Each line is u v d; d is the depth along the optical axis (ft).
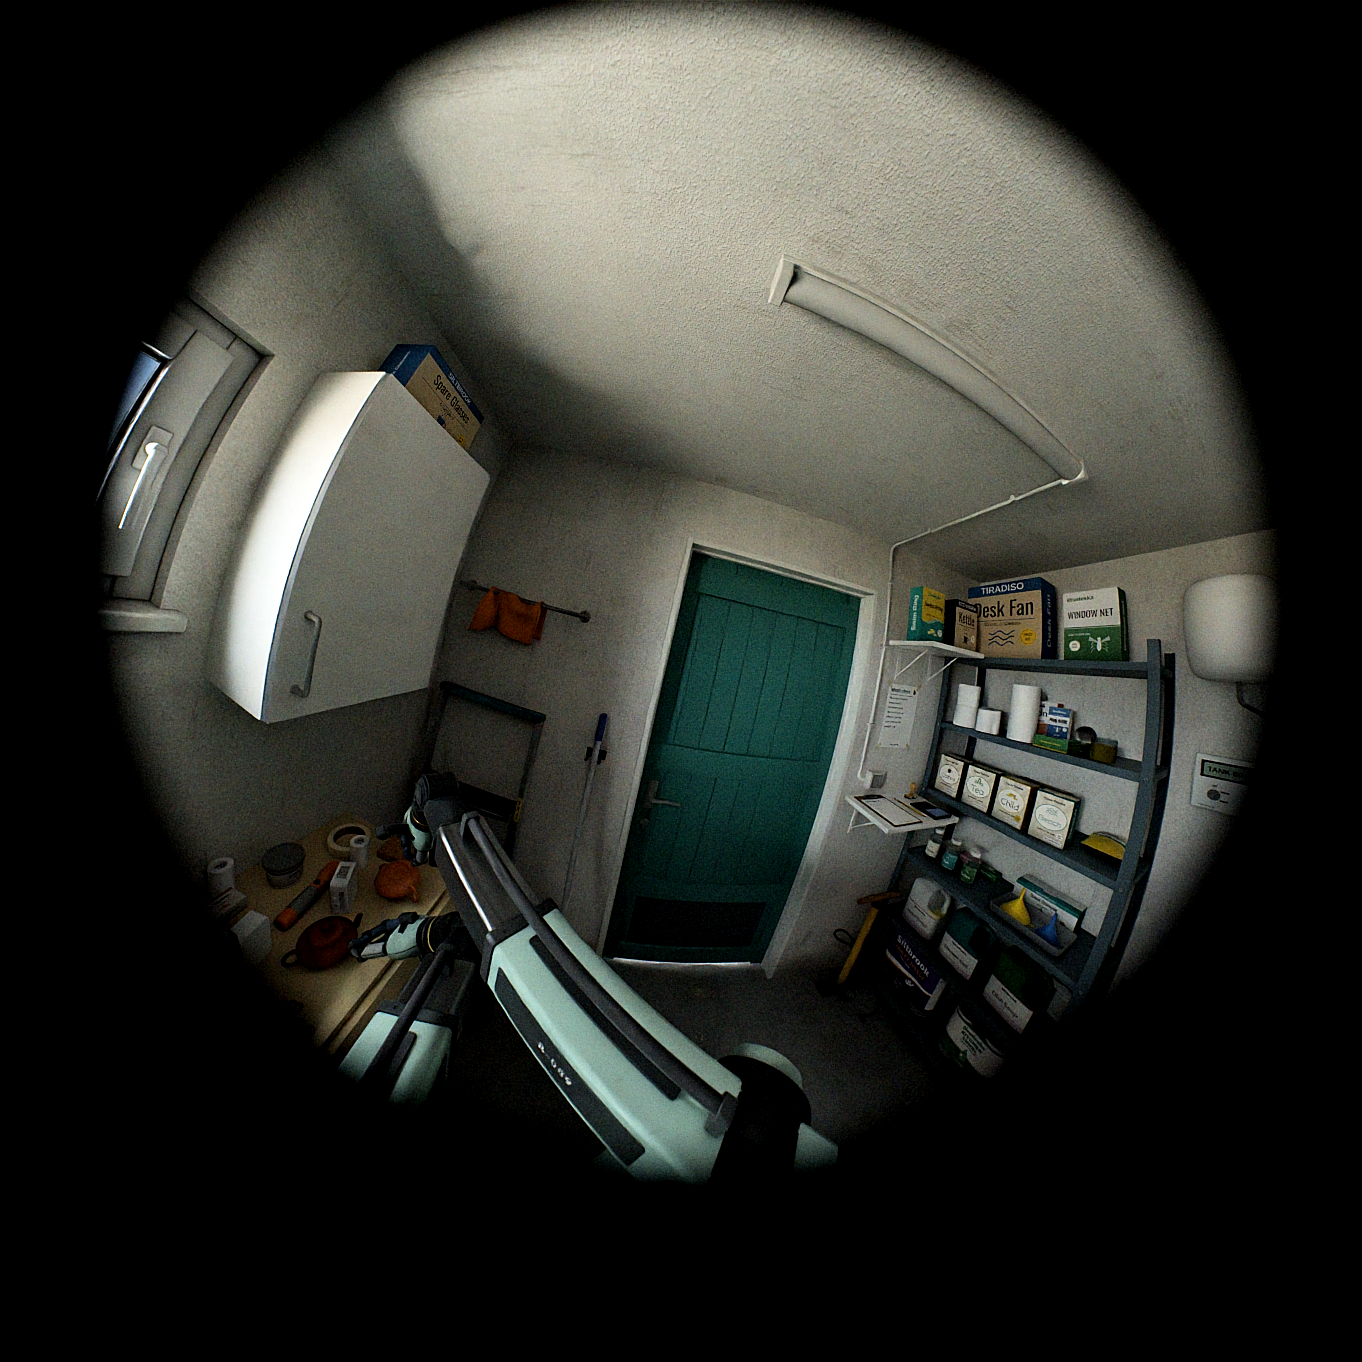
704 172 0.724
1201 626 0.903
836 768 3.501
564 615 3.224
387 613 1.460
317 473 0.890
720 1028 1.899
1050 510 1.968
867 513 3.375
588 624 3.247
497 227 0.961
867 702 3.559
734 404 2.272
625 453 3.398
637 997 0.506
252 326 0.513
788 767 3.536
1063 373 0.931
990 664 3.085
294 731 1.148
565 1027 0.368
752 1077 0.311
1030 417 1.193
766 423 2.405
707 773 3.396
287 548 0.817
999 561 3.285
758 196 0.791
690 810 3.340
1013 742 2.338
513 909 0.677
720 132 0.560
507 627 2.903
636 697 3.196
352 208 0.612
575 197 0.850
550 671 3.106
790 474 3.078
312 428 0.909
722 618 3.786
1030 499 1.985
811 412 2.126
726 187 0.776
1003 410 1.217
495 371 2.187
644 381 2.197
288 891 0.697
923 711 3.666
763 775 3.479
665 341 1.766
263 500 0.811
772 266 1.115
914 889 2.772
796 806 3.516
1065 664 1.999
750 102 0.442
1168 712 1.202
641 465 3.615
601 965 0.582
